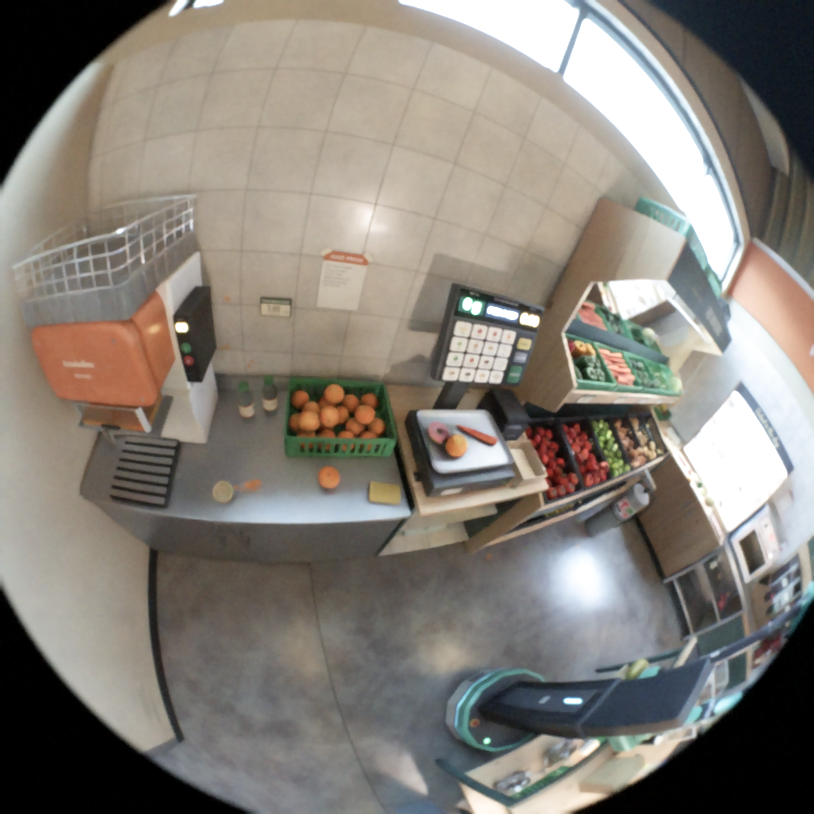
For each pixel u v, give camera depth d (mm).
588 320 1256
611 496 2148
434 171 703
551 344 1158
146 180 426
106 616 331
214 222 629
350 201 721
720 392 1691
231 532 815
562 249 985
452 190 758
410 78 463
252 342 969
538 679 824
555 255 1002
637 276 735
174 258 496
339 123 537
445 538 1567
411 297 1017
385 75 445
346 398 1141
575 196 814
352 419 1069
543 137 636
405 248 875
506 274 1029
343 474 966
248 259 754
